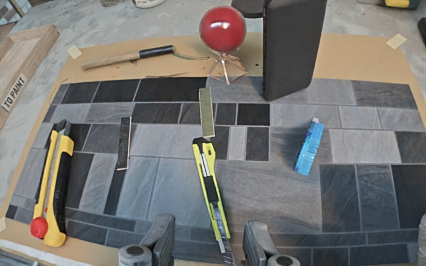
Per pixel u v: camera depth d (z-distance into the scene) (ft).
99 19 1.641
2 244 0.860
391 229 0.723
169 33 1.408
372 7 1.370
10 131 1.200
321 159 0.896
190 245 0.799
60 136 1.050
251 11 1.365
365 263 0.685
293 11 0.701
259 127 0.999
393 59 1.120
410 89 1.002
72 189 0.955
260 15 1.367
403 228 0.716
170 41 1.363
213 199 0.831
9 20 6.975
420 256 0.401
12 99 1.285
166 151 0.995
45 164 0.963
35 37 1.637
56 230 0.806
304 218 0.798
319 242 0.749
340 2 1.416
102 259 0.805
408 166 0.825
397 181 0.804
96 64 1.319
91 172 0.986
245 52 1.242
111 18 1.615
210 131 1.009
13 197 0.965
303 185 0.857
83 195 0.936
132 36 1.449
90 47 1.463
